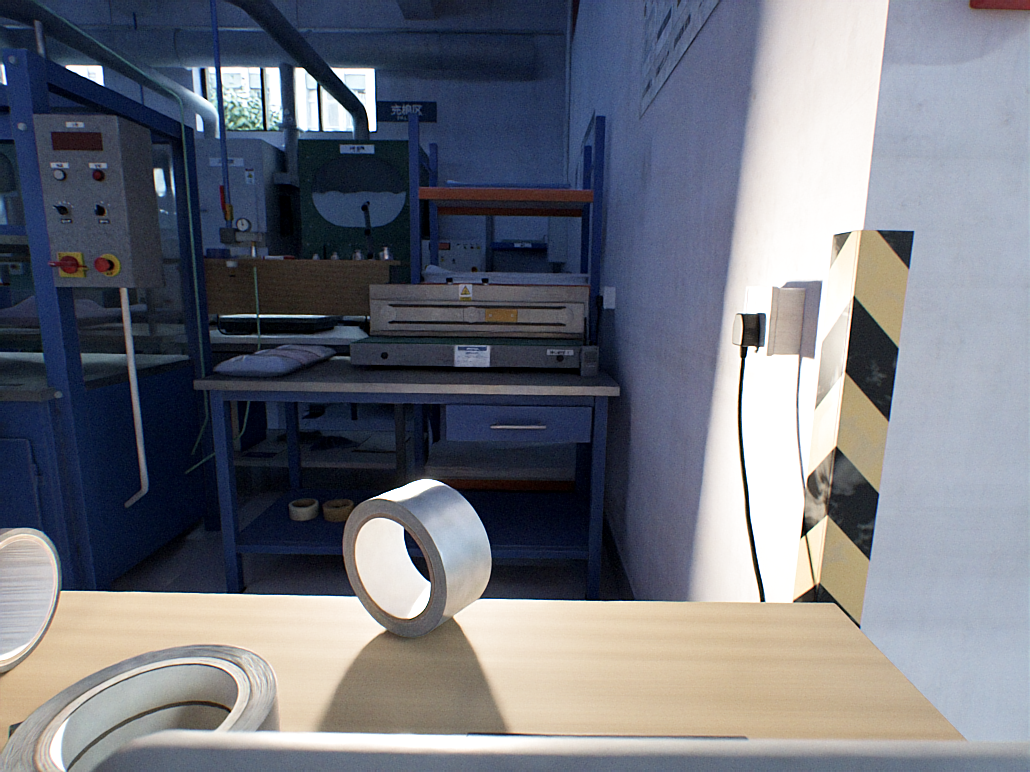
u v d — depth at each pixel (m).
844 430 0.617
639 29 1.797
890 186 0.576
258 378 1.832
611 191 2.370
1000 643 0.670
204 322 2.313
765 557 0.809
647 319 1.634
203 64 5.395
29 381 1.716
